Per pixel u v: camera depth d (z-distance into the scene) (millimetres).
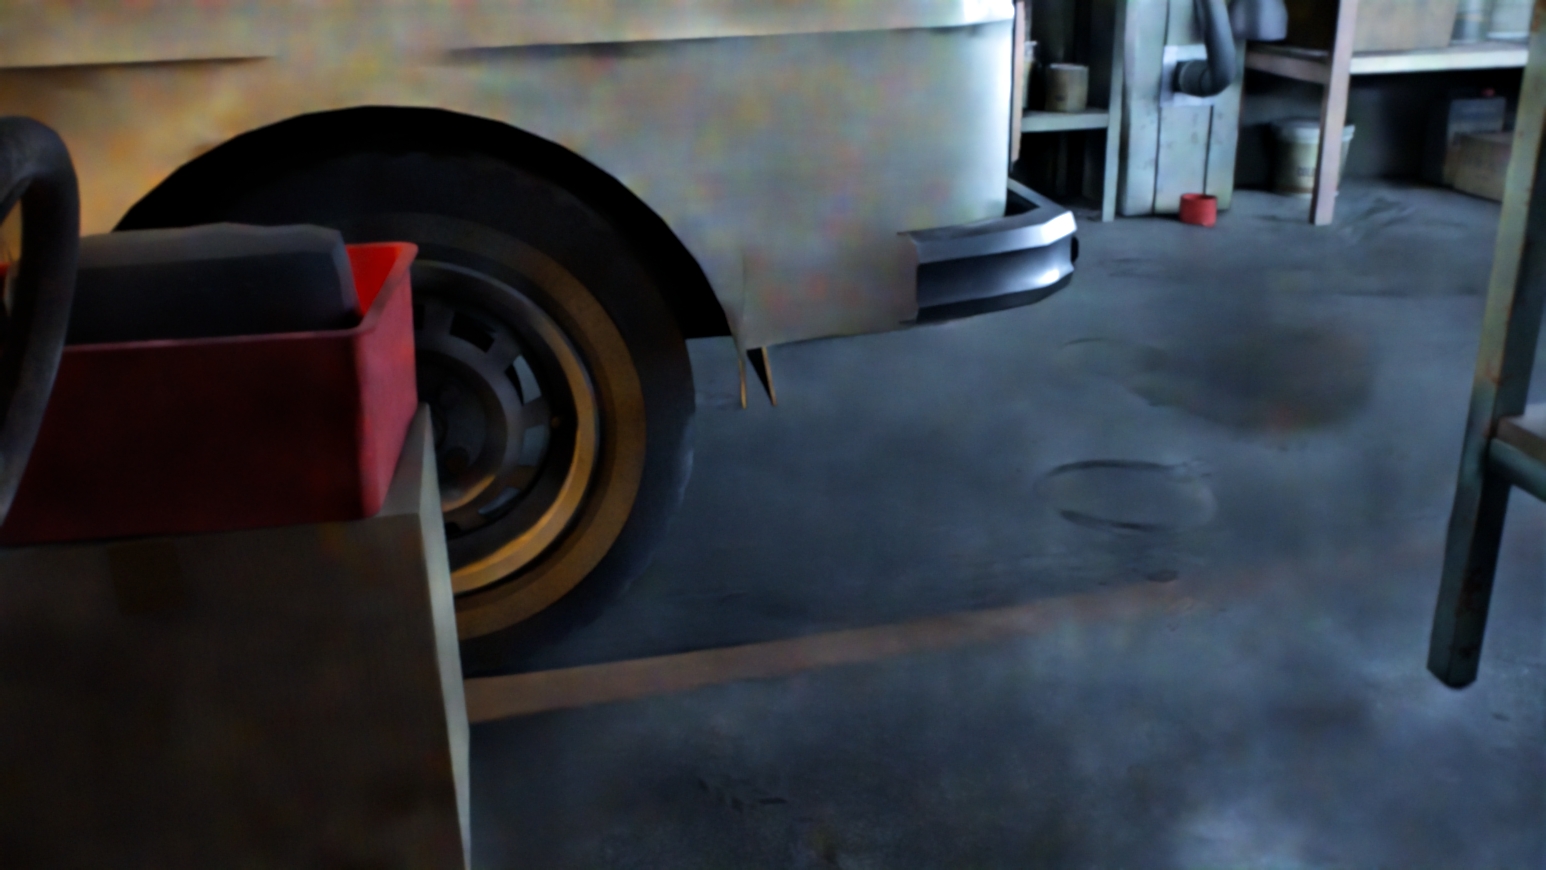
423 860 1146
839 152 1352
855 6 1310
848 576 1711
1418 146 4007
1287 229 3408
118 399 960
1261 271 3037
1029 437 2137
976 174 1418
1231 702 1424
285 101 1219
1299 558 1727
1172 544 1773
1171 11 3428
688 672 1506
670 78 1290
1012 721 1401
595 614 1498
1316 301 2805
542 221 1332
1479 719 1384
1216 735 1369
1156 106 3508
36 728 1041
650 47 1275
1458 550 1404
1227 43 3215
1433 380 2339
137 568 1008
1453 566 1414
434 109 1501
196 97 1214
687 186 1326
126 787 1071
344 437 992
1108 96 3631
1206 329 2643
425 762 1115
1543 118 1234
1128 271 3061
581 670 1515
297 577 1041
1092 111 3502
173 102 1213
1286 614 1594
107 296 964
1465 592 1405
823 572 1723
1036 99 3583
